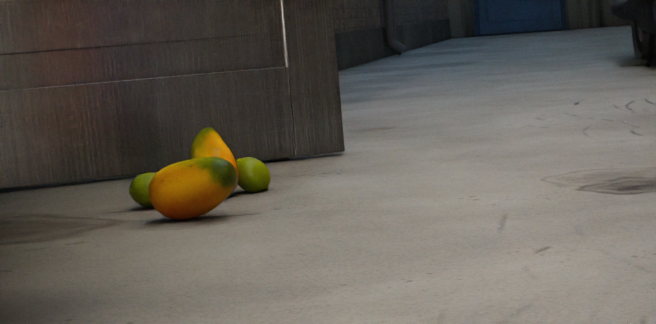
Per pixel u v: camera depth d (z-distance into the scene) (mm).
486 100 4429
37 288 1639
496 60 7825
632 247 1611
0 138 2731
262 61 2913
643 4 5457
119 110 2807
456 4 15436
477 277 1501
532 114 3711
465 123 3581
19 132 2742
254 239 1891
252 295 1496
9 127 2734
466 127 3455
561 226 1803
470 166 2580
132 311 1459
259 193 2410
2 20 2715
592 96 4239
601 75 5400
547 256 1595
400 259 1649
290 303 1438
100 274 1704
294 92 2932
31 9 2732
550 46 9700
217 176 2078
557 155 2655
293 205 2216
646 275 1443
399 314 1345
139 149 2829
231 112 2889
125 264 1764
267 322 1354
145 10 2811
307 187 2445
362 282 1523
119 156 2817
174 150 2855
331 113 2966
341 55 8182
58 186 2784
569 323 1253
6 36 2721
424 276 1530
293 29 2917
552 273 1492
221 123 2884
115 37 2795
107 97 2795
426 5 13231
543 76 5660
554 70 6106
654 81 4756
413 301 1401
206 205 2112
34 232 2130
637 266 1495
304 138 2950
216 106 2876
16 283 1685
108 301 1525
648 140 2806
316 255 1723
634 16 5892
